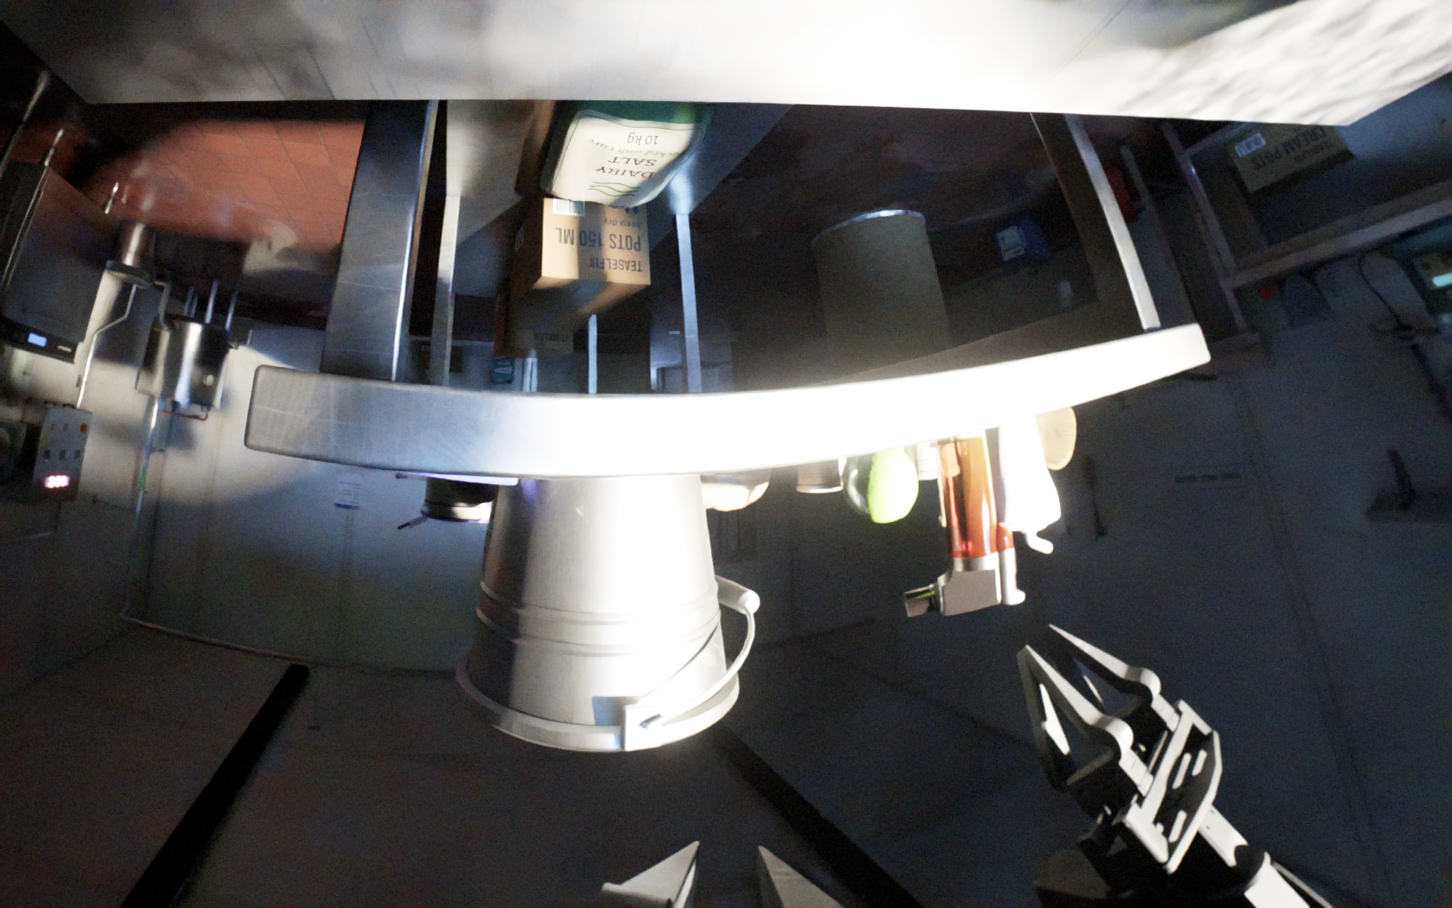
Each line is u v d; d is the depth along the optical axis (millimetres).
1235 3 129
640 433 227
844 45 184
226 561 3246
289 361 4190
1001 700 1591
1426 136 647
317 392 216
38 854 769
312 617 3153
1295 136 899
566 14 179
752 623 289
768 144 1630
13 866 695
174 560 3149
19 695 1495
